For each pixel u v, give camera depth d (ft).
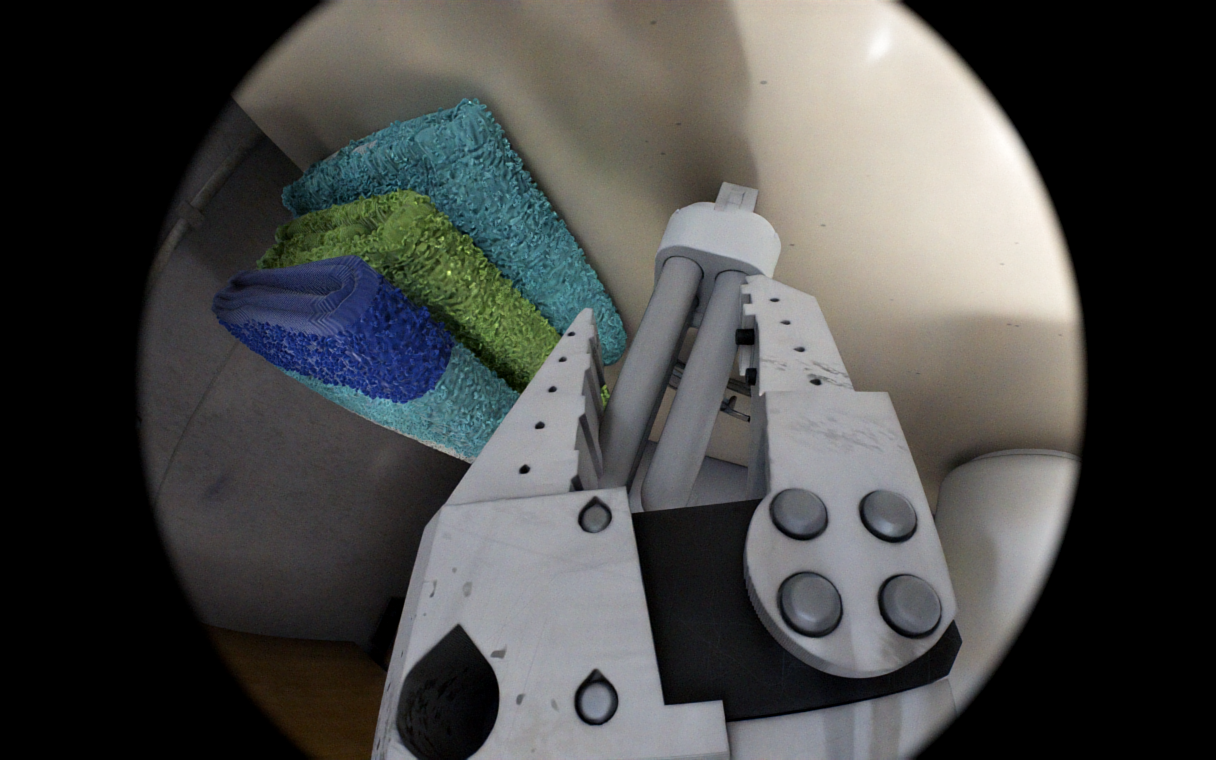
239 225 0.867
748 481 0.273
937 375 0.551
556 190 0.530
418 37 0.386
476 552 0.171
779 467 0.165
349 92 0.488
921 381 0.579
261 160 0.873
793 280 0.511
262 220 0.911
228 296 0.550
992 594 0.516
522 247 0.510
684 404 0.320
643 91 0.367
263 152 0.872
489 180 0.449
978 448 0.667
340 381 0.481
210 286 0.839
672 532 0.178
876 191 0.362
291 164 0.938
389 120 0.515
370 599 1.371
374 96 0.482
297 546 1.123
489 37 0.365
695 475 0.307
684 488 0.299
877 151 0.328
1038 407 0.506
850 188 0.371
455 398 0.453
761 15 0.272
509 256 0.517
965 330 0.458
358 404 0.566
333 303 0.356
